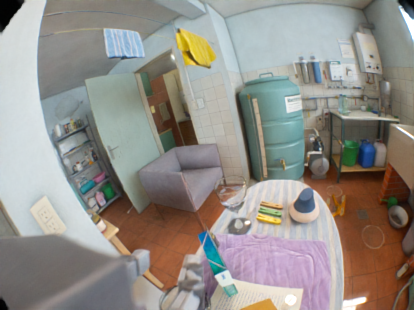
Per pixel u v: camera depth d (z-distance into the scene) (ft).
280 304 0.606
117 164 5.897
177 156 6.427
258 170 5.929
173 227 5.560
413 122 1.615
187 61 3.177
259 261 0.953
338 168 4.787
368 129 4.509
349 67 3.793
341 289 0.492
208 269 0.998
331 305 0.438
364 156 4.084
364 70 3.203
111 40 1.716
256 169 6.038
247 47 5.520
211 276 0.937
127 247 4.895
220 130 6.100
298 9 3.452
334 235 0.878
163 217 6.073
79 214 1.141
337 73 4.075
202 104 5.780
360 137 4.915
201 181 5.175
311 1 2.781
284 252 0.947
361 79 3.711
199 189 4.889
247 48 5.546
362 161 4.250
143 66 6.119
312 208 1.068
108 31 1.599
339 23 2.852
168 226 5.667
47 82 3.461
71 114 6.344
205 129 6.369
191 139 14.064
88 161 7.327
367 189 3.886
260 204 1.494
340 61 3.728
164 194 4.878
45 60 2.150
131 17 3.123
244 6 4.029
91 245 1.195
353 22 2.352
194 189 4.838
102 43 3.827
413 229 0.991
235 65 5.772
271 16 4.220
